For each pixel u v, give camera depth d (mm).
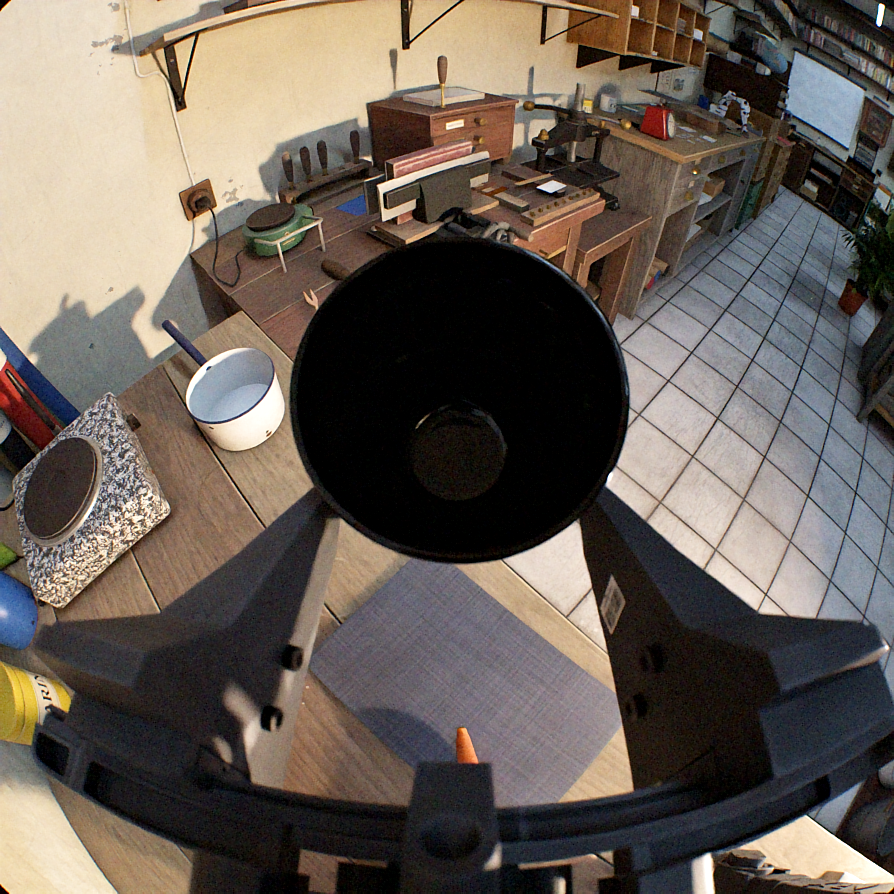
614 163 1574
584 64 1375
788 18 1835
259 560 83
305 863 292
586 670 418
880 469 1589
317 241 964
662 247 2117
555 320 116
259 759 71
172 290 1017
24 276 636
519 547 89
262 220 885
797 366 1966
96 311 865
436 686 411
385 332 133
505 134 1134
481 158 877
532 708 396
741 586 1335
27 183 504
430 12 884
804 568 1348
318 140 1027
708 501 1529
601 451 100
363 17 790
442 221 891
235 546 493
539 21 1116
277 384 566
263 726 73
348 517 90
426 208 839
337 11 732
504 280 113
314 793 342
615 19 1043
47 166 521
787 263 2630
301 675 93
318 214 1047
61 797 267
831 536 1412
